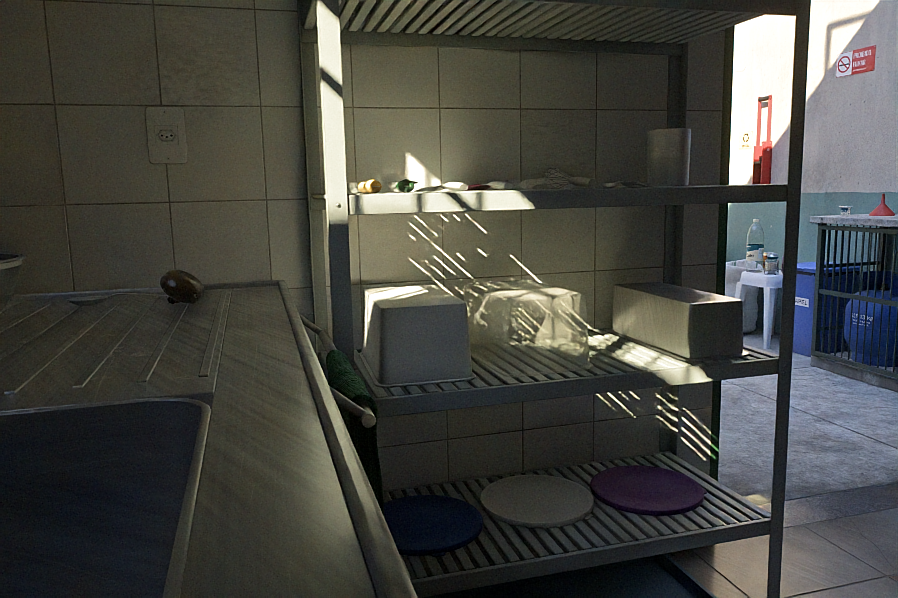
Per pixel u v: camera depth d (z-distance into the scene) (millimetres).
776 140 4734
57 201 1456
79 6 1417
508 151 1707
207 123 1513
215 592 260
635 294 1669
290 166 1573
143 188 1497
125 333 742
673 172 1629
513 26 1534
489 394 1307
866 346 3680
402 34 1577
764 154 4771
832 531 2084
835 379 3673
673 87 1793
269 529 308
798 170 1420
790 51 4564
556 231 1771
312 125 1564
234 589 262
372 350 1416
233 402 497
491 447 1806
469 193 1242
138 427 509
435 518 1553
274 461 386
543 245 1766
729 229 5256
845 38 4144
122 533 513
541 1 1231
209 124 1514
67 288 1483
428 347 1337
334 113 1156
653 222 1842
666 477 1743
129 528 514
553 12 1417
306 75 1546
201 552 290
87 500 504
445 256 1700
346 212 1184
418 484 1765
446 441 1769
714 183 1876
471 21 1507
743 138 5043
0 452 486
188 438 507
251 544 295
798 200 1430
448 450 1774
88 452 501
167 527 519
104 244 1491
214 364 609
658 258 1861
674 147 1619
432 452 1763
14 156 1423
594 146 1766
